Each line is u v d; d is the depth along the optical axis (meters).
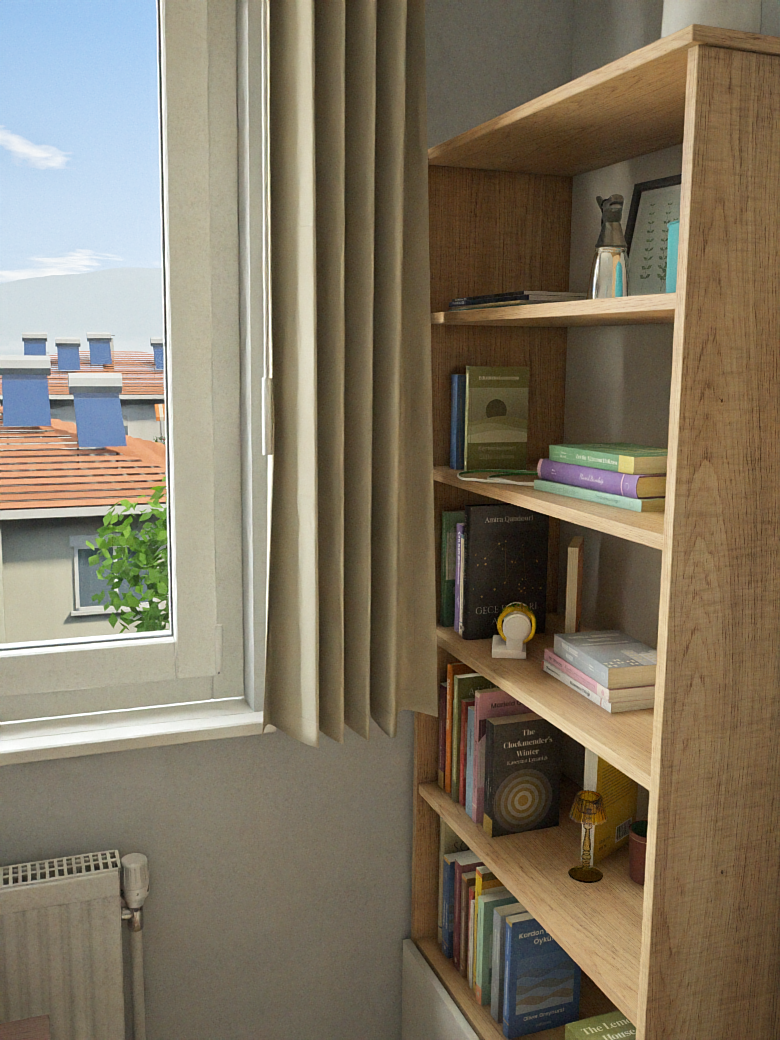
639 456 1.339
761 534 1.168
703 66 1.051
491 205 1.784
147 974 1.805
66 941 1.643
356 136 1.552
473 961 1.791
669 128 1.435
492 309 1.526
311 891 1.897
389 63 1.543
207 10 1.664
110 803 1.736
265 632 1.790
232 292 1.762
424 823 1.919
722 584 1.158
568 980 1.694
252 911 1.860
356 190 1.563
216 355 1.768
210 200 1.711
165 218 1.697
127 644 1.770
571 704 1.436
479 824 1.739
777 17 1.350
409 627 1.770
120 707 1.799
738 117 1.075
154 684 1.814
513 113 1.403
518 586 1.771
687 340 1.093
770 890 1.255
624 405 1.709
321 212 1.563
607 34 1.728
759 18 1.217
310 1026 1.939
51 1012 1.649
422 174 1.622
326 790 1.878
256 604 1.777
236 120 1.722
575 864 1.606
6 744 1.638
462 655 1.686
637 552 1.692
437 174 1.740
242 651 1.864
